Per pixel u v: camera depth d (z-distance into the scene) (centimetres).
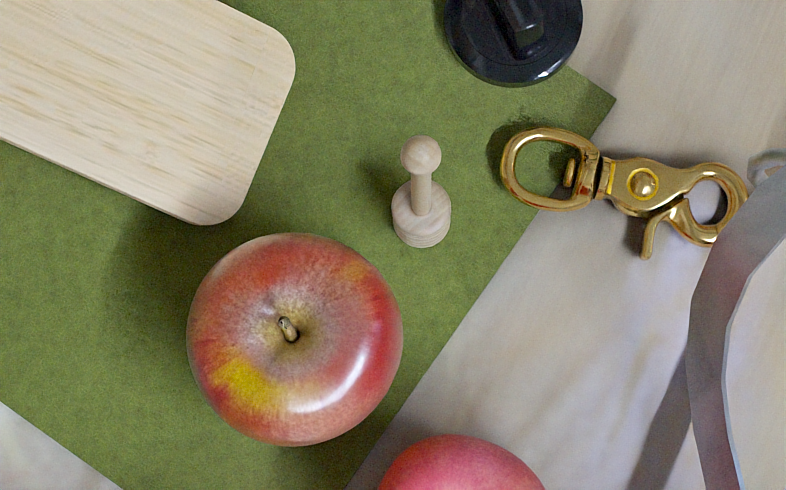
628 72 67.2
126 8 63.6
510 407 65.8
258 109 65.6
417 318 65.8
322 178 66.4
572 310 66.2
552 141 65.8
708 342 61.1
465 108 66.7
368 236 66.1
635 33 67.4
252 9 67.1
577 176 65.3
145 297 65.9
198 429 65.4
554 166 66.4
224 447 65.3
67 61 62.8
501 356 66.1
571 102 66.7
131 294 65.9
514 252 66.5
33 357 65.7
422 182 58.1
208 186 65.0
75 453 65.3
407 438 65.7
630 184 65.4
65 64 62.8
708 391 61.8
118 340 65.8
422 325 65.8
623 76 67.2
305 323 60.3
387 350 60.1
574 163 65.4
